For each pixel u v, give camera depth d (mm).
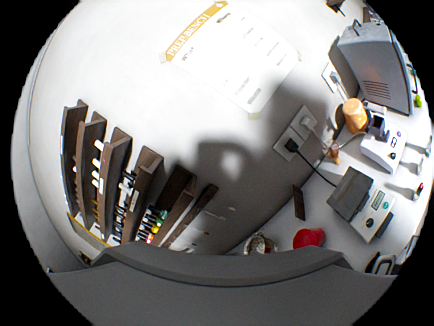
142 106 290
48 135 219
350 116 271
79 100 223
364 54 118
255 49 259
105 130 294
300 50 260
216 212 450
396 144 113
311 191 393
